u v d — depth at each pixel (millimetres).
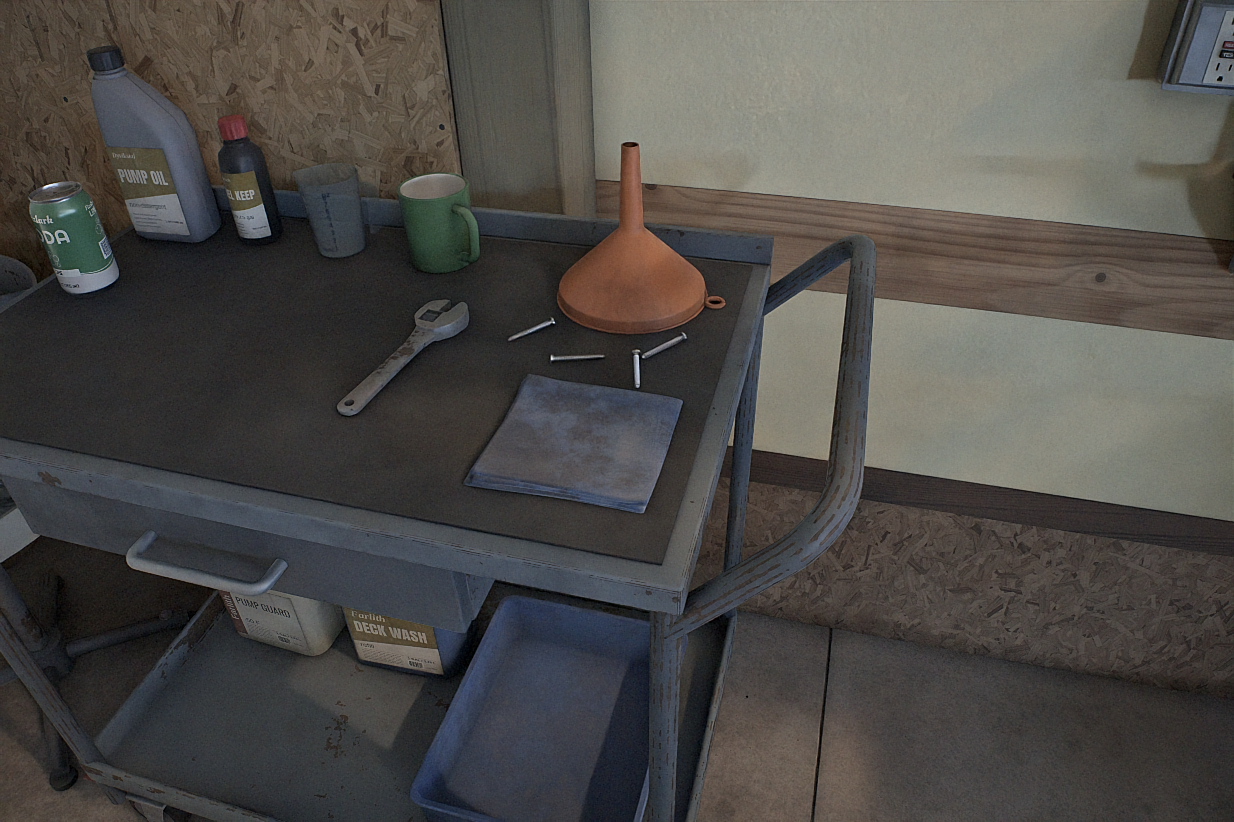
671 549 644
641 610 1429
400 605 737
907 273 1179
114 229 1322
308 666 1354
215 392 817
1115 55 957
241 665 1356
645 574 625
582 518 668
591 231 1038
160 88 1146
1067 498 1321
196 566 791
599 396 778
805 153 1123
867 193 1132
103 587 1757
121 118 992
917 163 1091
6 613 1451
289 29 1046
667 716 713
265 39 1063
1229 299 1077
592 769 1201
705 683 1315
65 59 1159
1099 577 1398
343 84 1071
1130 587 1393
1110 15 935
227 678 1337
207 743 1244
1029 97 1009
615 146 1188
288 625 1318
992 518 1381
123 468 733
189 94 1140
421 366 844
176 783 1193
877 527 1462
